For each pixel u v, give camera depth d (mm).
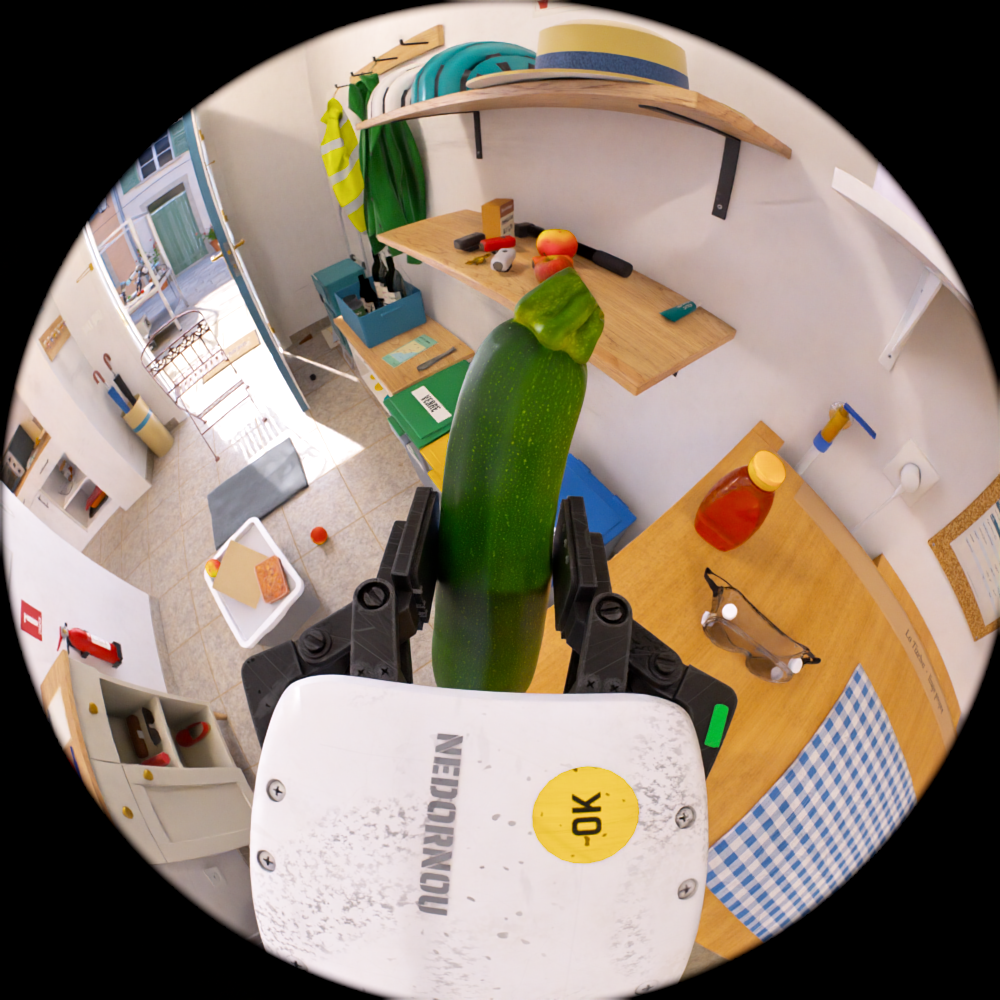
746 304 438
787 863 187
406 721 65
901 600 348
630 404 827
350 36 365
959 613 231
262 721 70
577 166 490
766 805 247
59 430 869
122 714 595
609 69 150
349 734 61
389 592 99
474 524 107
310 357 2134
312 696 67
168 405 1799
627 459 958
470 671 141
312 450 1705
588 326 81
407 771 56
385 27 304
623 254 573
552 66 169
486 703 70
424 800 51
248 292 1156
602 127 382
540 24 209
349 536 1456
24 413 667
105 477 1326
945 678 243
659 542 433
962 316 113
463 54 223
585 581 100
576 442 1130
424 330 1410
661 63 129
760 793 261
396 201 868
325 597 1323
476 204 786
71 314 734
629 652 87
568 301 79
